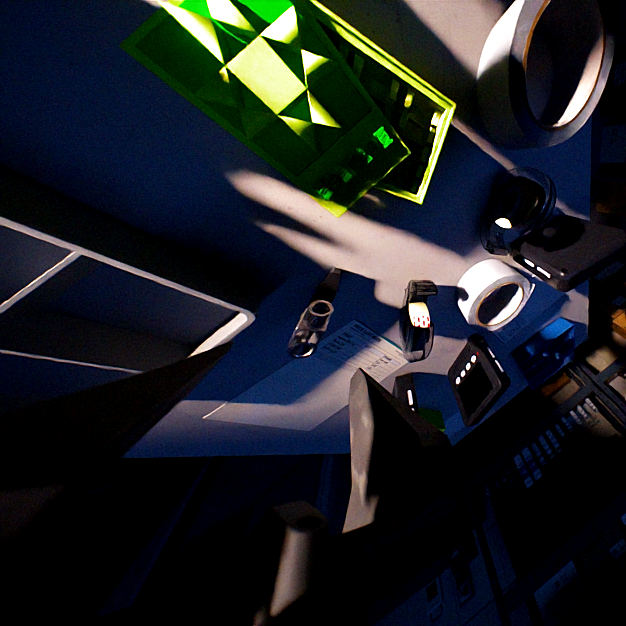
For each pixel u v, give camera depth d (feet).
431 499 0.236
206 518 5.294
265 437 0.816
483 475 3.819
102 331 0.414
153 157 0.350
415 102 0.439
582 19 0.432
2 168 0.292
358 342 0.765
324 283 0.561
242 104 0.278
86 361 0.377
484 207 0.701
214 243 0.442
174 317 0.469
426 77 0.453
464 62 0.469
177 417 0.611
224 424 0.698
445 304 0.873
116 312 0.422
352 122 0.341
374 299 0.700
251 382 0.659
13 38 0.257
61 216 0.306
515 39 0.367
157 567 2.028
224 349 0.273
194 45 0.243
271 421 0.781
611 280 5.706
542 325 1.433
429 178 0.459
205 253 0.444
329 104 0.318
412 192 0.504
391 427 0.311
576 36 0.467
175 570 5.213
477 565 3.861
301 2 0.265
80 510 2.599
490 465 3.871
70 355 0.368
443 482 0.260
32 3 0.251
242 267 0.487
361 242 0.580
